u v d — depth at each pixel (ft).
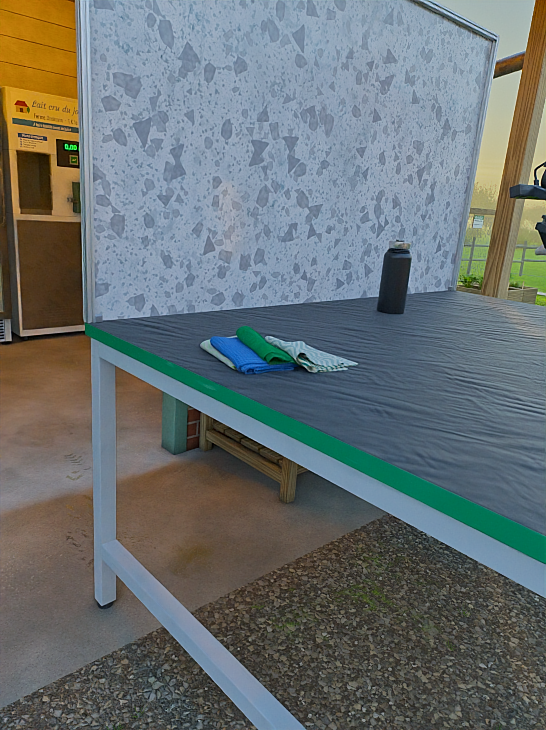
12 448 8.320
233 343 3.895
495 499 2.223
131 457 8.322
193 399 3.613
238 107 5.047
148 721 4.235
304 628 5.266
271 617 5.371
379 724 4.359
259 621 5.308
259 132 5.272
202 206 5.062
